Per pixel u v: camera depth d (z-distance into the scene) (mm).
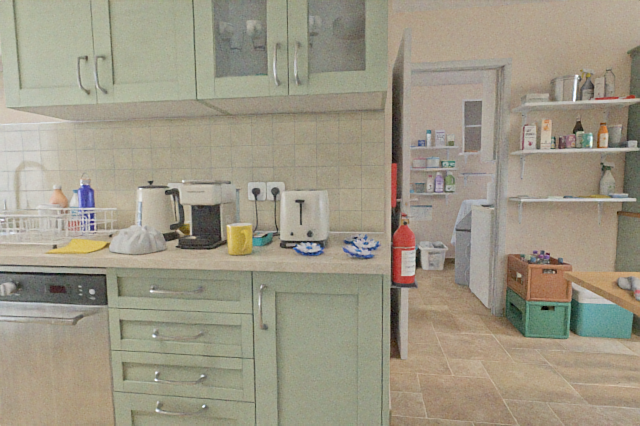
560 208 2918
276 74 1265
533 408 1824
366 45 1256
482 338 2636
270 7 1286
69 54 1418
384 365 1091
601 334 2629
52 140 1811
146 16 1361
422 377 2122
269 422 1161
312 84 1290
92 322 1226
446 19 2909
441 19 2914
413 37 2956
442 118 4864
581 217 2902
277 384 1152
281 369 1147
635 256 2670
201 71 1342
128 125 1747
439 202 4968
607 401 1876
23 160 1844
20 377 1287
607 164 2779
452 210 4954
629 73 2763
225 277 1137
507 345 2521
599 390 1974
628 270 2743
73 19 1403
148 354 1200
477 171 4863
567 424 1703
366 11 1246
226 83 1333
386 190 1613
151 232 1248
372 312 1081
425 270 4648
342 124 1604
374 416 1110
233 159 1689
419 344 2550
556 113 2859
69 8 1401
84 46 1398
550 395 1933
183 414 1152
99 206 1808
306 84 1293
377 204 1615
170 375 1205
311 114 1619
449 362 2294
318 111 1606
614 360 2299
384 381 1096
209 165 1708
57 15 1410
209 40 1327
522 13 2828
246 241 1126
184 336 1185
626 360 2298
